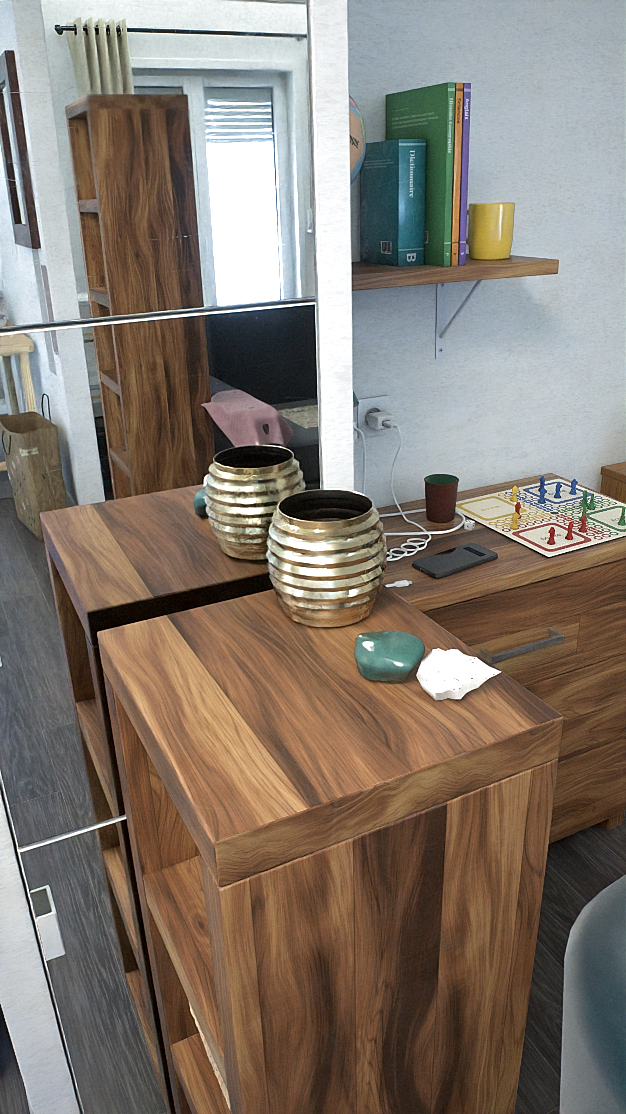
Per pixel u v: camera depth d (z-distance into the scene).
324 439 0.947
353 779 0.650
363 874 0.675
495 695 0.749
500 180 1.631
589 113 1.663
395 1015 0.765
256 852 0.613
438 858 0.710
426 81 1.495
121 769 0.930
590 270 1.803
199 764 0.673
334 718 0.725
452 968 0.779
